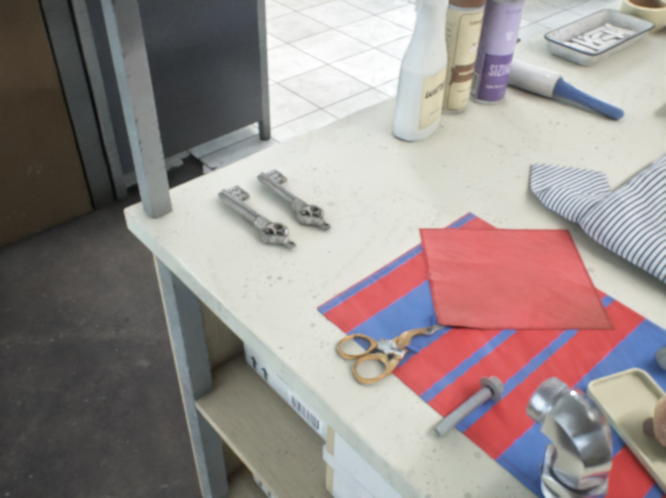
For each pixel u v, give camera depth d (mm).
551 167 999
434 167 1000
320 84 3166
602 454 527
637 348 730
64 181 2225
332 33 3642
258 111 2647
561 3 4092
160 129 2371
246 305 766
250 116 2631
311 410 1053
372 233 874
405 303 774
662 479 596
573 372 701
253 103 2607
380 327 744
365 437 635
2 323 1938
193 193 933
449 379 690
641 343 736
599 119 1128
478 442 633
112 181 2362
